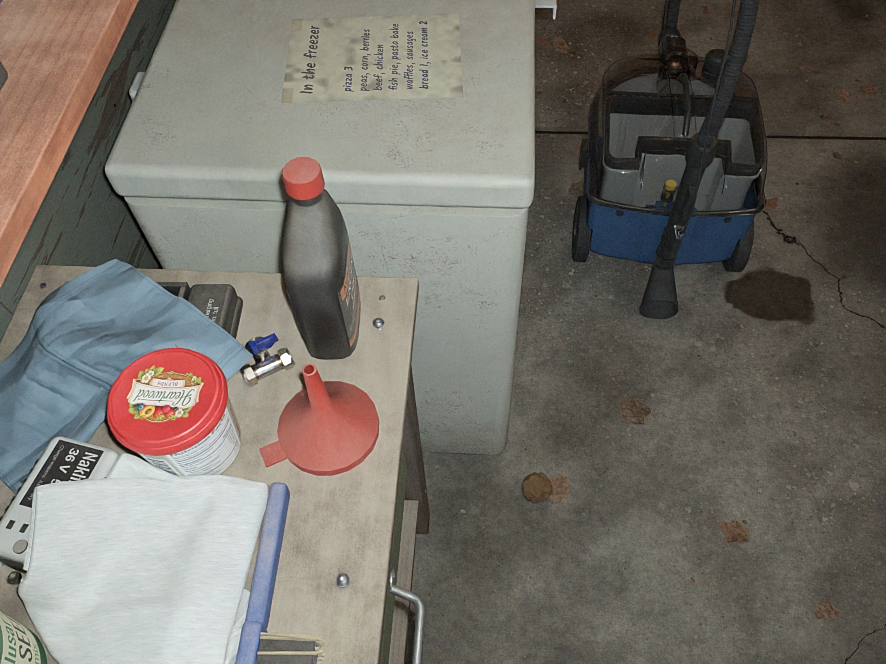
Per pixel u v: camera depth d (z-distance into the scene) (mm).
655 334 1846
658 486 1631
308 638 679
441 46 1102
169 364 752
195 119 1029
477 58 1087
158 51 1113
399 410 843
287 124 1019
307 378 726
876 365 1784
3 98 521
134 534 744
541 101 2327
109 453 751
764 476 1638
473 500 1623
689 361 1802
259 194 999
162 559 735
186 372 746
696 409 1731
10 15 573
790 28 2493
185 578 706
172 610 685
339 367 876
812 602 1492
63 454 750
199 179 983
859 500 1604
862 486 1621
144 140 1008
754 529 1574
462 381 1376
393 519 778
